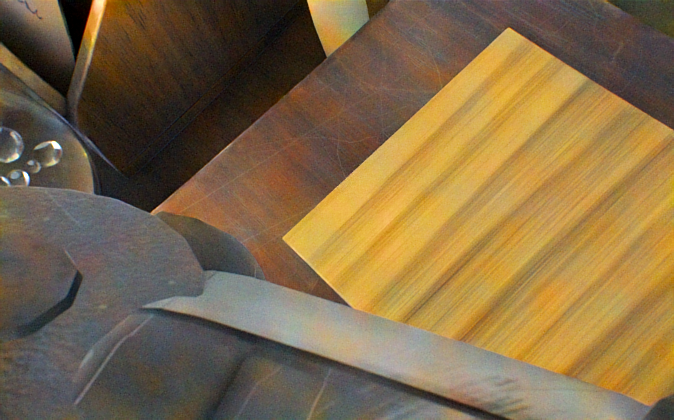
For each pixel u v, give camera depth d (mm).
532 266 159
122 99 260
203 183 184
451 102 180
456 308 158
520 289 157
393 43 192
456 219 167
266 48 306
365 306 162
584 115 172
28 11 278
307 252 170
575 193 164
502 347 153
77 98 246
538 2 189
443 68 186
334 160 181
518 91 178
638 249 157
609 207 162
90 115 254
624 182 164
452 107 180
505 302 157
